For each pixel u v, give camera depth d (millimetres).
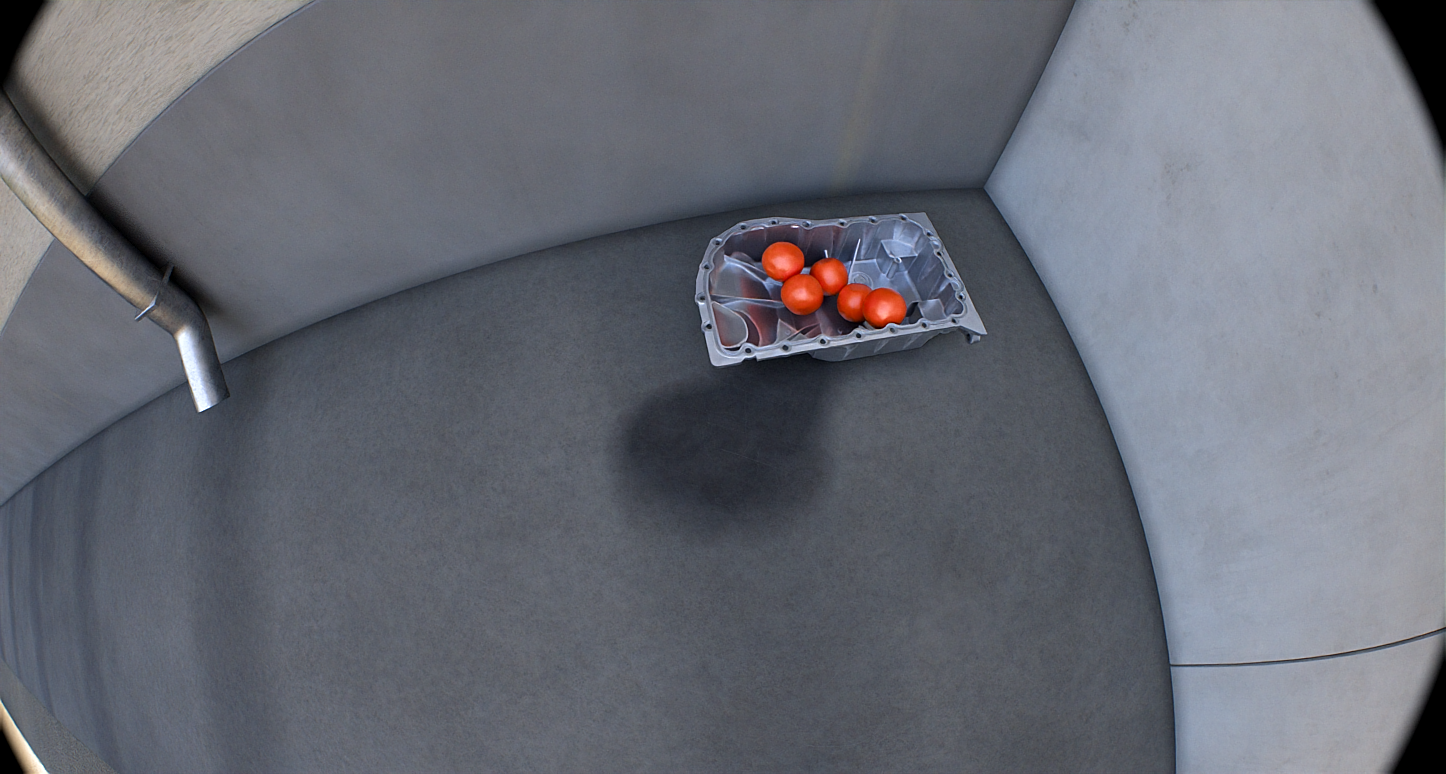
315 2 312
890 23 552
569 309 825
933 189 937
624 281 844
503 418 752
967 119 750
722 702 594
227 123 379
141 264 426
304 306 782
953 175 900
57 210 194
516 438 739
